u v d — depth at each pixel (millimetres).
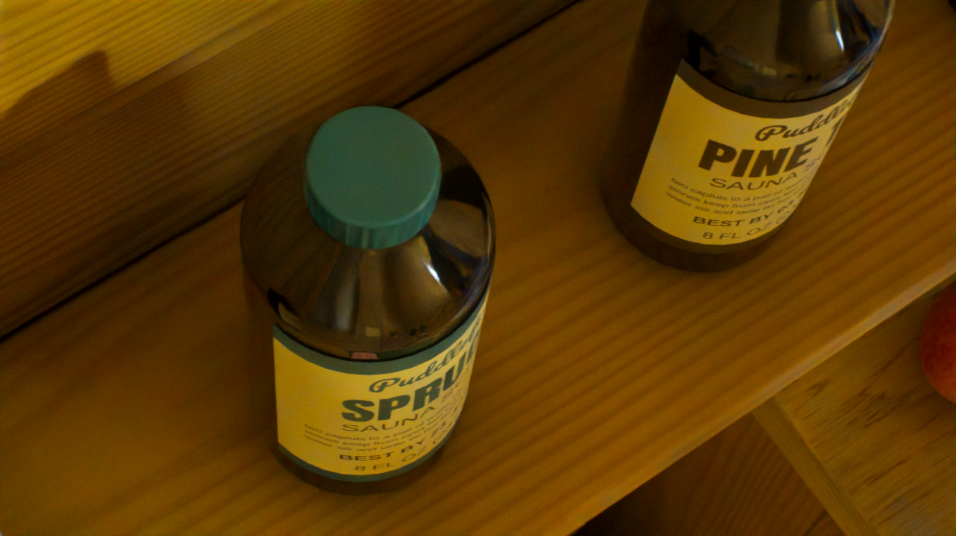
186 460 546
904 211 591
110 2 446
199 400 553
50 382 551
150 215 551
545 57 602
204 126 526
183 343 559
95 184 515
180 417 550
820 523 1034
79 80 466
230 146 546
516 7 588
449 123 591
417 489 548
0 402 548
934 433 973
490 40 597
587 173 588
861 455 966
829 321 576
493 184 585
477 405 558
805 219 588
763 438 1040
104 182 517
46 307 559
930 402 979
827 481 970
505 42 611
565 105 596
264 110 541
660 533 1275
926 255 586
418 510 545
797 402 974
